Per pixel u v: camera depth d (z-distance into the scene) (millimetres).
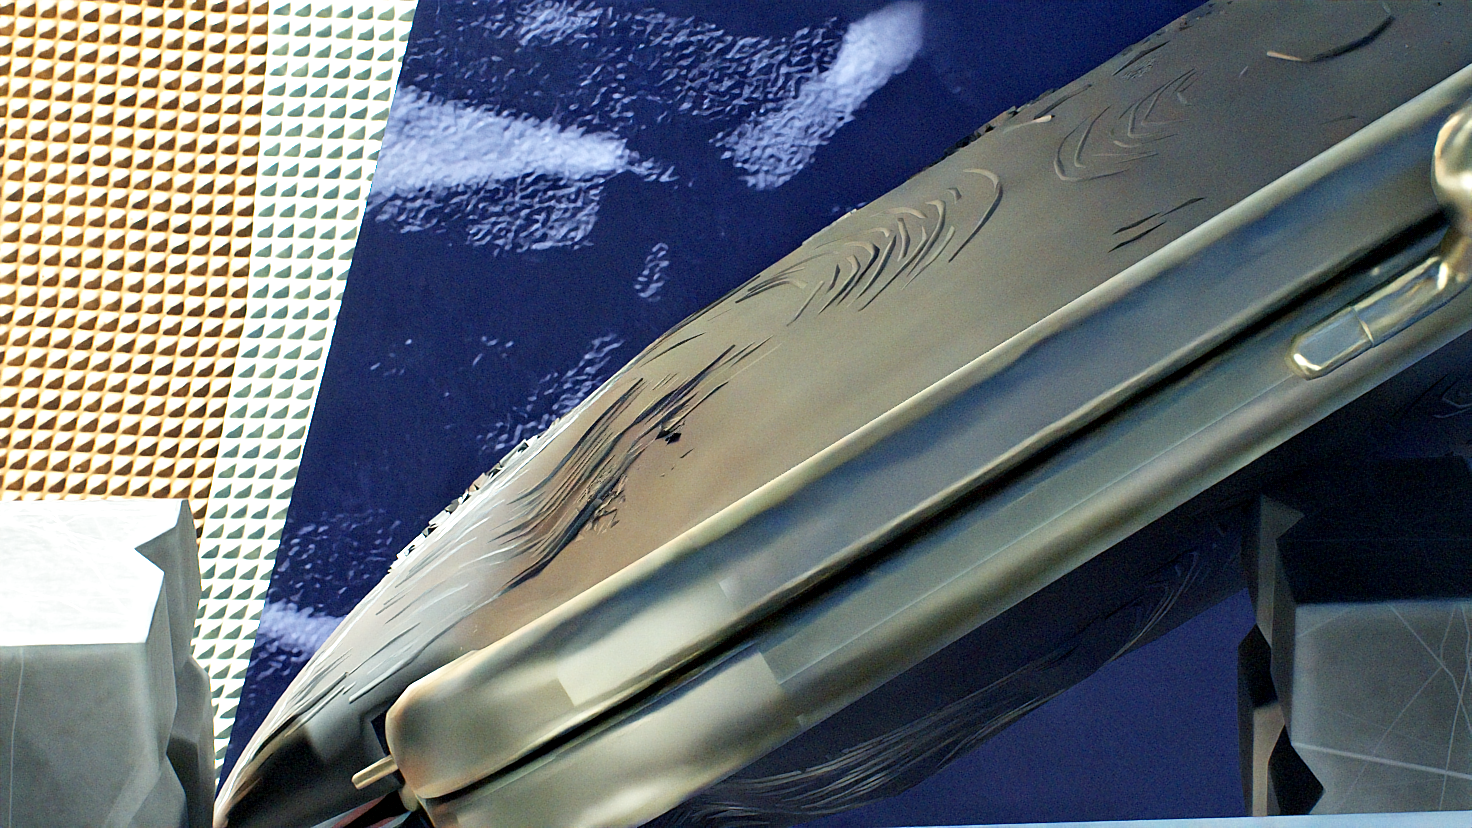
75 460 264
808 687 158
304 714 190
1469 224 154
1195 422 160
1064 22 271
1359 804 177
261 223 266
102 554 181
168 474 265
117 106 266
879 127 270
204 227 266
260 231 266
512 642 161
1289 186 162
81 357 265
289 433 266
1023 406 159
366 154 267
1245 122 177
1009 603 160
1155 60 196
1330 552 178
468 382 266
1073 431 160
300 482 265
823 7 270
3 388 264
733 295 202
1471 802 177
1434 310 160
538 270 267
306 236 266
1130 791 269
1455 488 183
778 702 158
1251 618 270
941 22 271
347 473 265
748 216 269
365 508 265
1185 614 199
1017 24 271
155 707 175
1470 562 177
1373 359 161
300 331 266
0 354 264
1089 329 160
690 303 268
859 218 201
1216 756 270
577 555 179
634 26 269
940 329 174
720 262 268
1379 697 175
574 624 159
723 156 269
